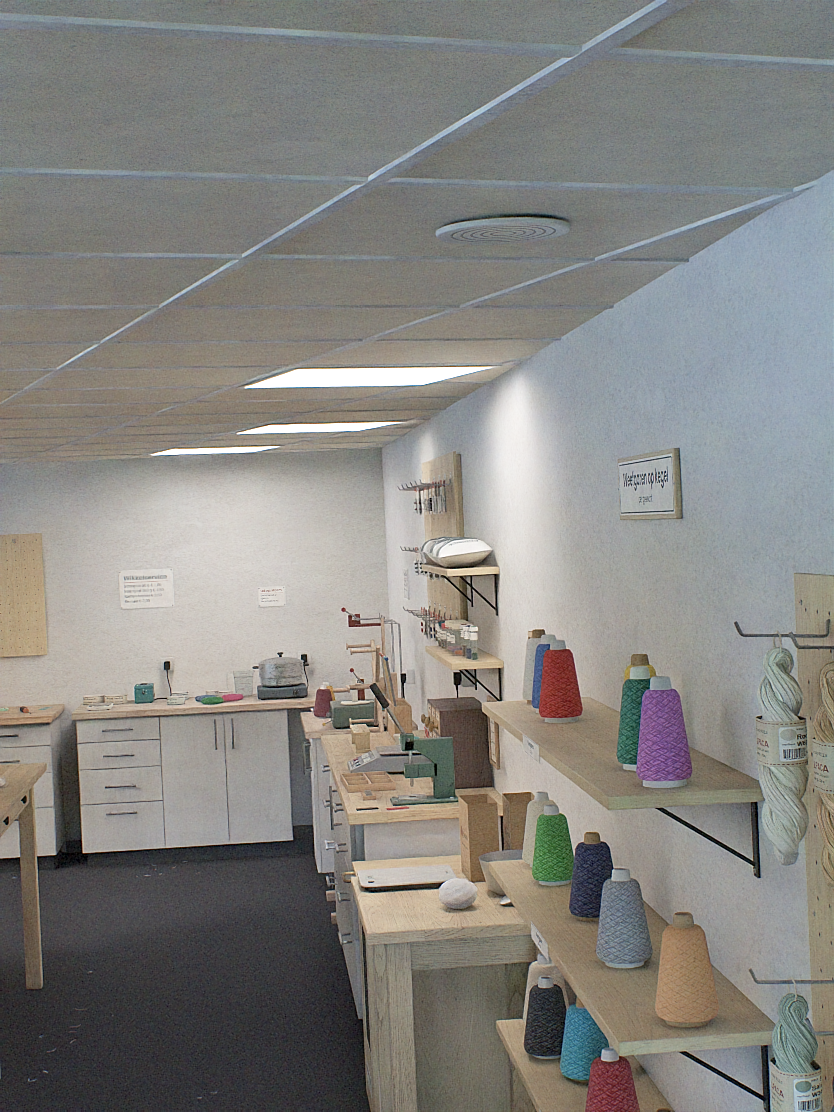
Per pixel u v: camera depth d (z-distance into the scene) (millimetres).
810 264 2464
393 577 9985
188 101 1820
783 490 2636
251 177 2205
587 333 4071
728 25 1626
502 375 5433
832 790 2085
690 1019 2794
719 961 3140
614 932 3182
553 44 1662
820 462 2460
